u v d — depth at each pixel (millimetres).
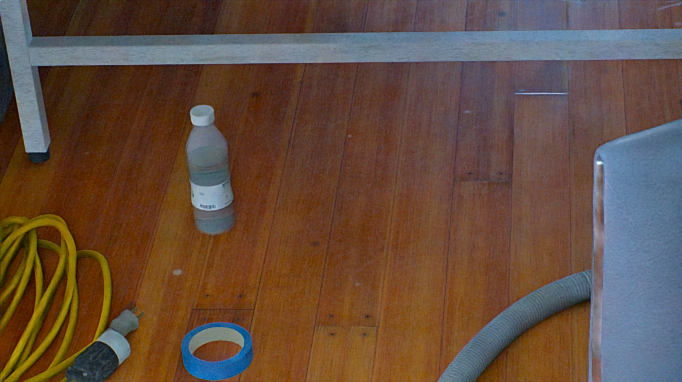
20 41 2932
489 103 3127
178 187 2975
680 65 3192
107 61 2939
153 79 3260
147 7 3480
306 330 2654
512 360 2571
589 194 2890
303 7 3443
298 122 3114
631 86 3145
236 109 3161
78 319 2707
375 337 2631
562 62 3223
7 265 2761
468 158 2993
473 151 3009
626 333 1767
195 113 2764
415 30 3347
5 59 3157
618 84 3153
